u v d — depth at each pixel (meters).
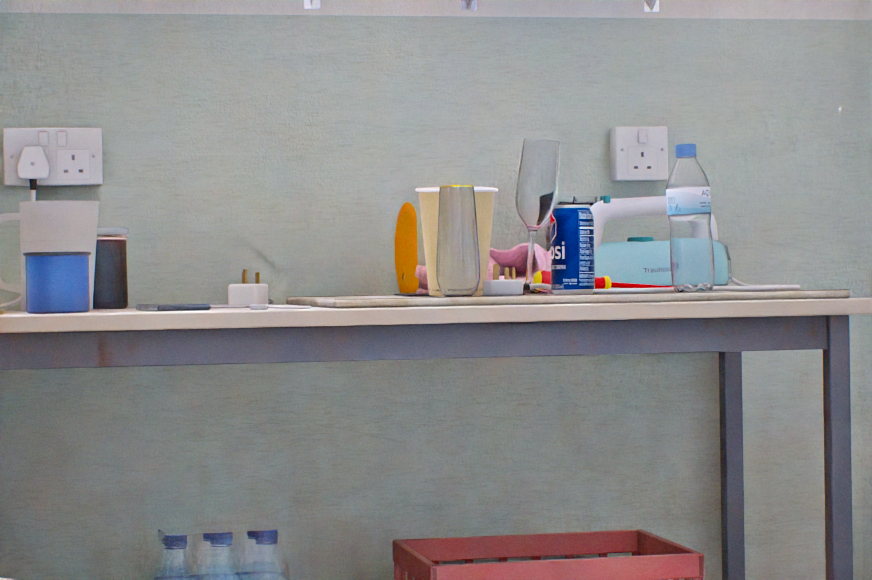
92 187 3.104
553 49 3.244
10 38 3.078
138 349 2.636
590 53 3.256
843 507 2.821
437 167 3.209
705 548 3.301
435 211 2.805
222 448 3.147
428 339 2.711
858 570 3.354
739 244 3.308
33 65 3.085
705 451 3.300
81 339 2.622
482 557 3.140
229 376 3.148
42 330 2.581
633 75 3.270
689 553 2.912
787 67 3.321
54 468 3.097
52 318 2.583
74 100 3.098
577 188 3.254
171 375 3.130
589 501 3.263
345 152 3.180
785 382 3.326
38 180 3.048
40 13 3.086
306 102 3.167
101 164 3.067
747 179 3.310
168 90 3.125
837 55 3.338
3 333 2.603
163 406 3.128
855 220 3.347
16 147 3.042
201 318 2.620
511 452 3.237
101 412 3.110
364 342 2.694
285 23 3.160
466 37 3.216
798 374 3.330
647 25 3.274
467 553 3.135
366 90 3.186
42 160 3.027
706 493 3.301
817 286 3.335
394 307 2.679
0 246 3.078
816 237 3.334
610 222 3.265
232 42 3.144
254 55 3.151
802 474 3.333
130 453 3.119
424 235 2.834
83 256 2.650
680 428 3.291
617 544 3.182
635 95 3.271
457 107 3.214
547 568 2.863
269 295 3.159
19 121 3.082
